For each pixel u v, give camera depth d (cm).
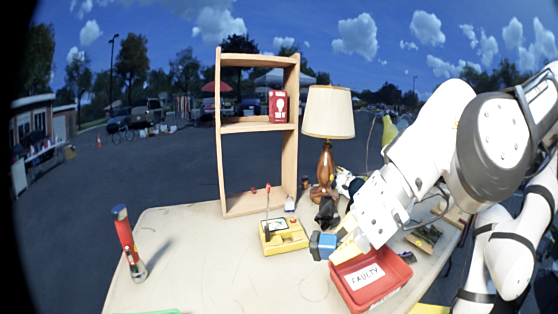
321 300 40.0
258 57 62.1
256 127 67.5
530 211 12.6
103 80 4095.1
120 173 281.3
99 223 133.0
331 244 29.0
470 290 24.0
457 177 16.7
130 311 24.3
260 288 42.5
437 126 21.1
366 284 43.2
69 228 91.9
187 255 48.2
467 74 2848.7
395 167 25.4
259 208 75.5
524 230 12.6
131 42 1892.5
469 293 23.9
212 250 52.6
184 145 524.8
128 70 2045.8
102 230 126.0
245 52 3054.8
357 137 748.1
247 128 66.0
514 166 8.0
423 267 45.3
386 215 23.5
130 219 163.6
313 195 85.5
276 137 666.6
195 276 41.9
